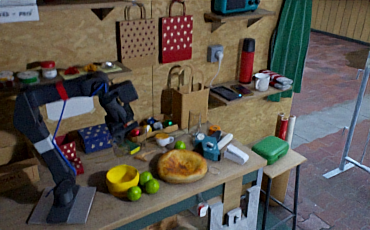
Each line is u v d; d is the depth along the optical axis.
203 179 1.505
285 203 2.735
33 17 1.278
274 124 2.635
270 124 2.608
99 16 1.605
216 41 2.030
